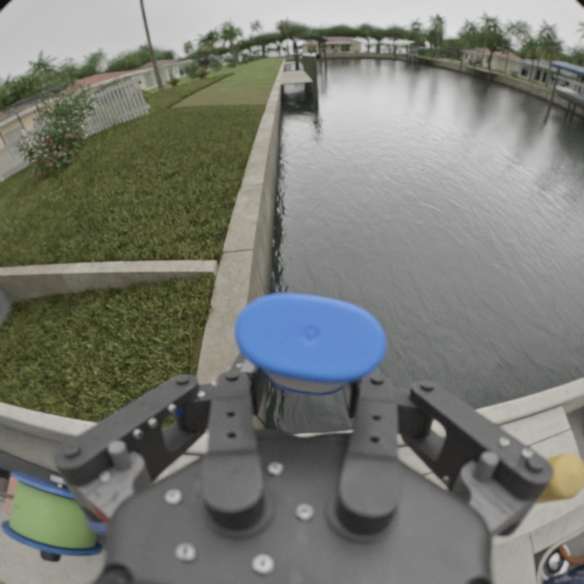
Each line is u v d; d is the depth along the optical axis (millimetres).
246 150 3727
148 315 1819
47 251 2053
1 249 2126
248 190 2885
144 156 3513
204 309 1762
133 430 67
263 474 57
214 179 3048
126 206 2559
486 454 55
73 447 52
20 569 156
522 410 163
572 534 152
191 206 2602
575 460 68
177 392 88
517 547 168
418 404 87
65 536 140
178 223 2422
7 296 2079
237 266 2067
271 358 65
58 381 1498
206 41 29974
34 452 280
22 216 2461
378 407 74
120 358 1601
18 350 1730
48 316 1930
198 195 2727
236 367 119
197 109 5817
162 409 78
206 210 2602
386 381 97
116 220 2445
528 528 110
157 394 85
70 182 3081
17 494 140
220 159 3486
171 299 1881
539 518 111
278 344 66
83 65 32308
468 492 52
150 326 1714
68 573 173
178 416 93
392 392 90
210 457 51
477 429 65
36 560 173
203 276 1963
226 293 1895
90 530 167
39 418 193
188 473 55
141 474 60
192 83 12535
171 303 1879
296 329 67
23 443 288
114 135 4572
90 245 2161
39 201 2757
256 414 112
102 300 1973
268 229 3194
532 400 166
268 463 60
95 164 3521
